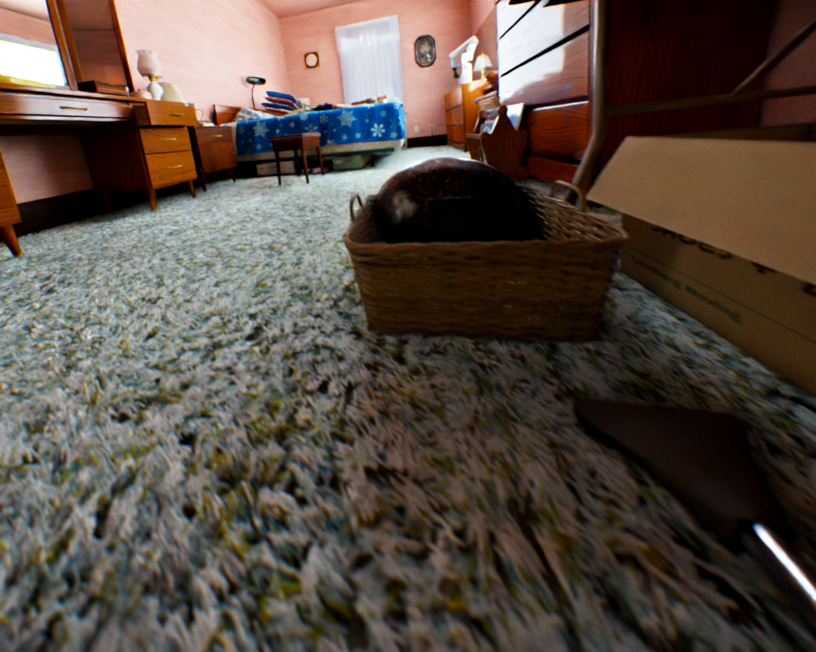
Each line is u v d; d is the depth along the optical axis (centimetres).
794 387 29.8
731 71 74.9
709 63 75.6
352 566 21.2
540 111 116.1
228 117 278.7
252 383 37.9
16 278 83.5
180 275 72.7
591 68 82.5
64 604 20.5
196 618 19.2
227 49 298.7
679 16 75.2
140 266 82.0
